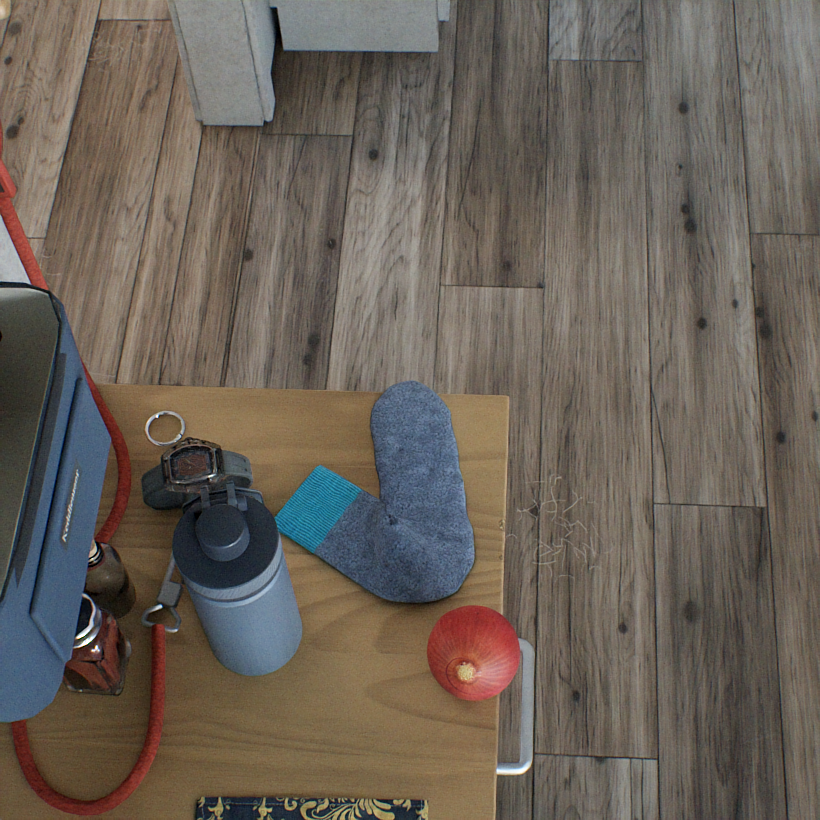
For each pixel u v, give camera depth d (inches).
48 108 101.83
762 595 81.28
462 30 103.71
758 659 79.43
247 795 44.83
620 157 97.29
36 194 98.00
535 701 78.85
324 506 49.31
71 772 45.43
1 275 49.61
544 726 78.12
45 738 46.02
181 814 44.62
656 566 82.45
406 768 45.03
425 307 91.97
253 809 44.55
